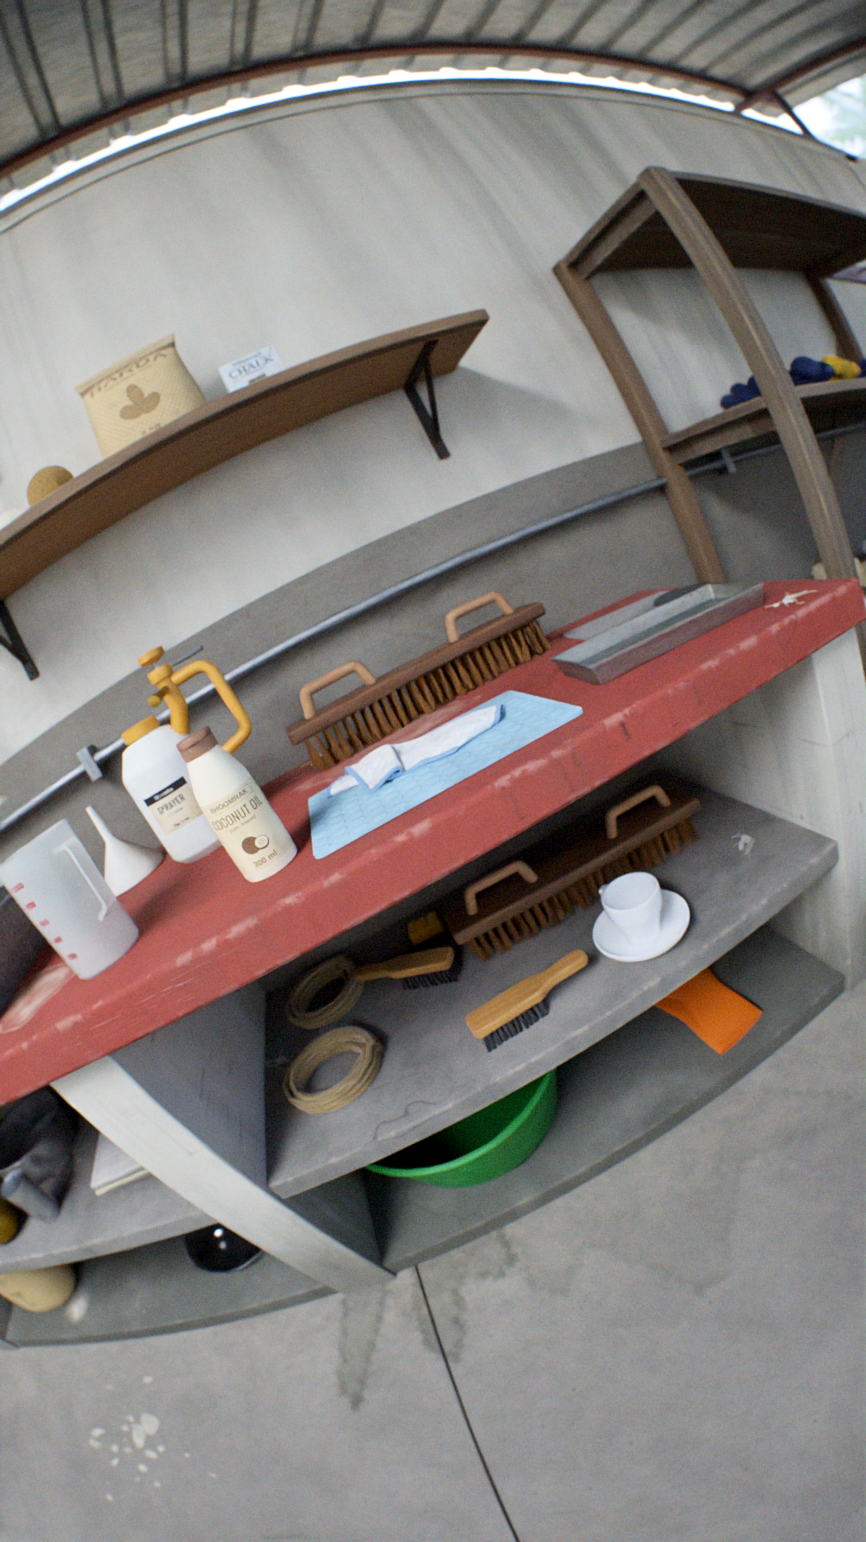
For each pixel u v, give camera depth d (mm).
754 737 836
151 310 690
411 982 910
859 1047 759
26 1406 448
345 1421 490
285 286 746
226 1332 690
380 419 877
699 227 527
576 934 863
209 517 848
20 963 655
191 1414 505
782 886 730
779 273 962
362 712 884
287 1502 333
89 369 694
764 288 968
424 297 820
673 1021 981
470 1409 481
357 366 690
